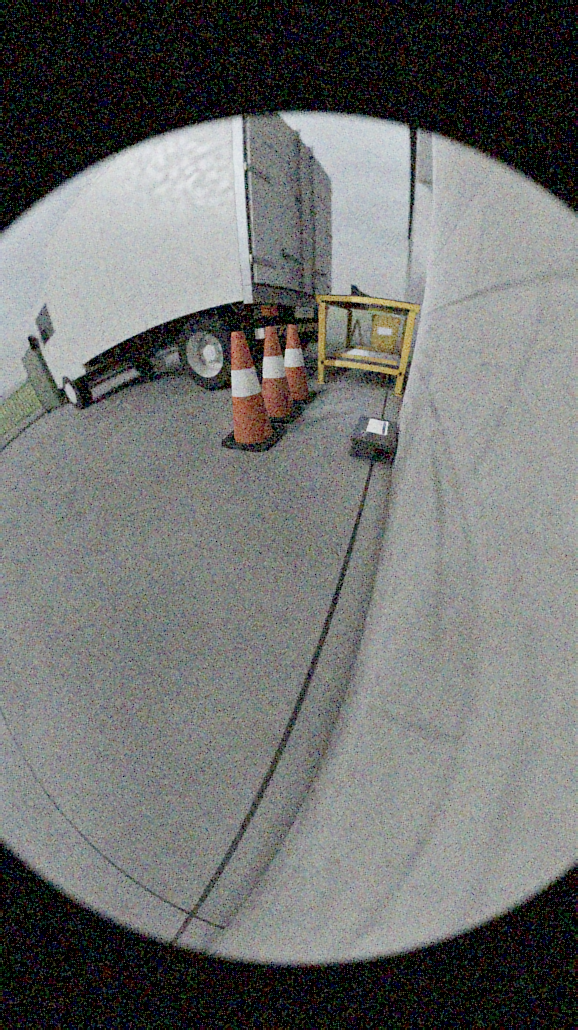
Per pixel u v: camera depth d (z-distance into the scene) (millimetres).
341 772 193
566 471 55
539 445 74
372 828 73
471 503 153
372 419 938
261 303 1028
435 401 319
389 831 59
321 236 996
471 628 110
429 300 405
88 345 1300
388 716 168
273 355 890
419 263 1234
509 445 105
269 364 923
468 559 140
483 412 144
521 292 51
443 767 68
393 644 246
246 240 570
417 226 786
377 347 2483
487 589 106
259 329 1176
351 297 982
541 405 69
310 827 152
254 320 1181
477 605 112
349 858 58
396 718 151
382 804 87
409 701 146
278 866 117
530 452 83
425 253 1082
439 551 200
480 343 137
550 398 60
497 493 116
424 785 69
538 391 69
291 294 1214
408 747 110
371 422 917
